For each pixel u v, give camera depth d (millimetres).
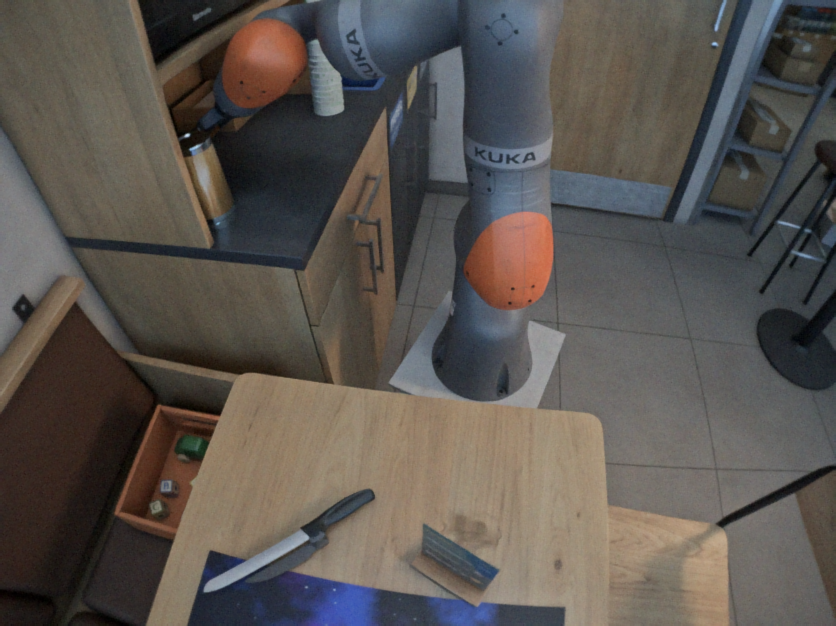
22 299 745
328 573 620
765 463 1408
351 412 805
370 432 779
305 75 1193
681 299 1962
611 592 814
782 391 1607
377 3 535
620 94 1893
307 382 846
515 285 743
